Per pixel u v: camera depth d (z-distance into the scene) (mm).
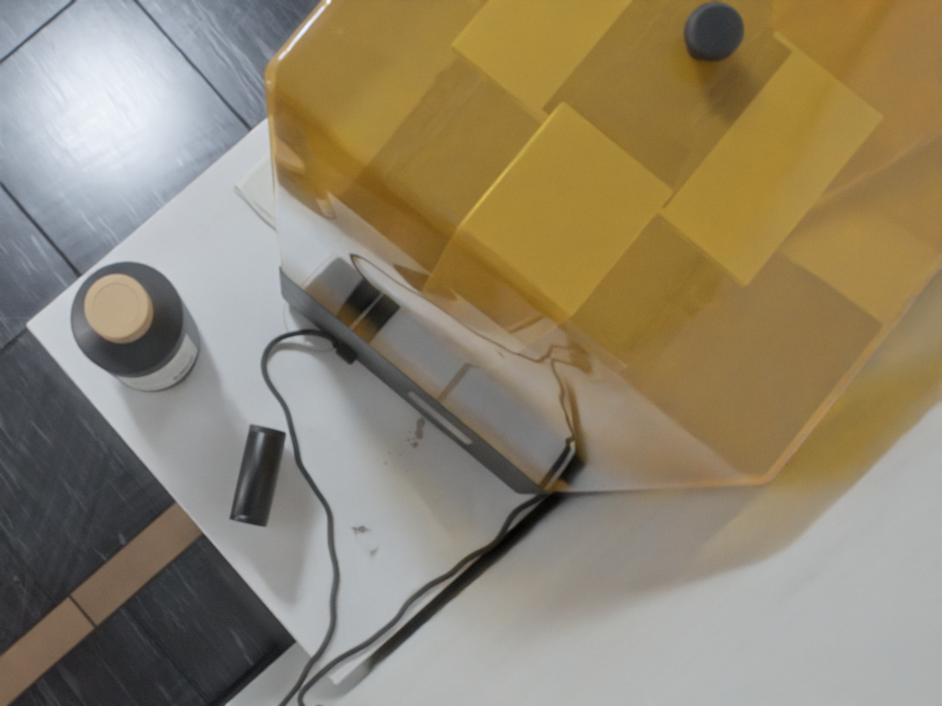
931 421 477
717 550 545
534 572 817
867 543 419
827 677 355
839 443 544
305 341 976
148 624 1749
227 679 1744
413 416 972
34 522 1760
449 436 951
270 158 979
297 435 970
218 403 972
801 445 588
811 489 518
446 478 968
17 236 1794
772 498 549
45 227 1795
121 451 1769
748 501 575
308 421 971
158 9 1822
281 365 975
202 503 966
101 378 973
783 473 570
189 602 1752
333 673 955
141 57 1816
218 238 983
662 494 726
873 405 555
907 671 322
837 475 507
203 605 1752
